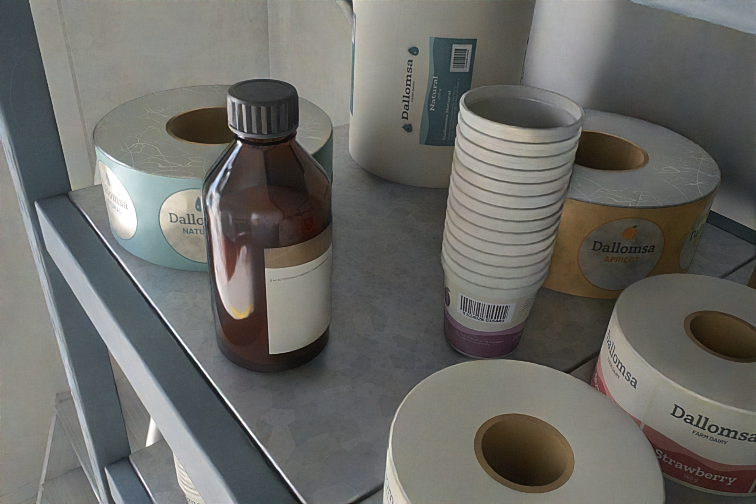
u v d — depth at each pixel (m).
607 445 0.314
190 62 1.232
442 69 0.589
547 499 0.287
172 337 0.457
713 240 0.600
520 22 0.595
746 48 0.644
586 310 0.504
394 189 0.648
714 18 0.085
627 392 0.380
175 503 0.759
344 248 0.558
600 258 0.497
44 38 1.065
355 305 0.495
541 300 0.512
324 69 1.241
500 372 0.351
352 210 0.611
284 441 0.386
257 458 0.377
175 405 0.406
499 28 0.581
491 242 0.392
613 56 0.759
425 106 0.609
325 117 0.577
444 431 0.315
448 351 0.458
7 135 0.563
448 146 0.630
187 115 0.573
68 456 1.352
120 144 0.512
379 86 0.620
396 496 0.293
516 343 0.454
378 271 0.533
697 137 0.710
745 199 0.689
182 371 0.430
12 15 0.522
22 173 0.582
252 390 0.418
